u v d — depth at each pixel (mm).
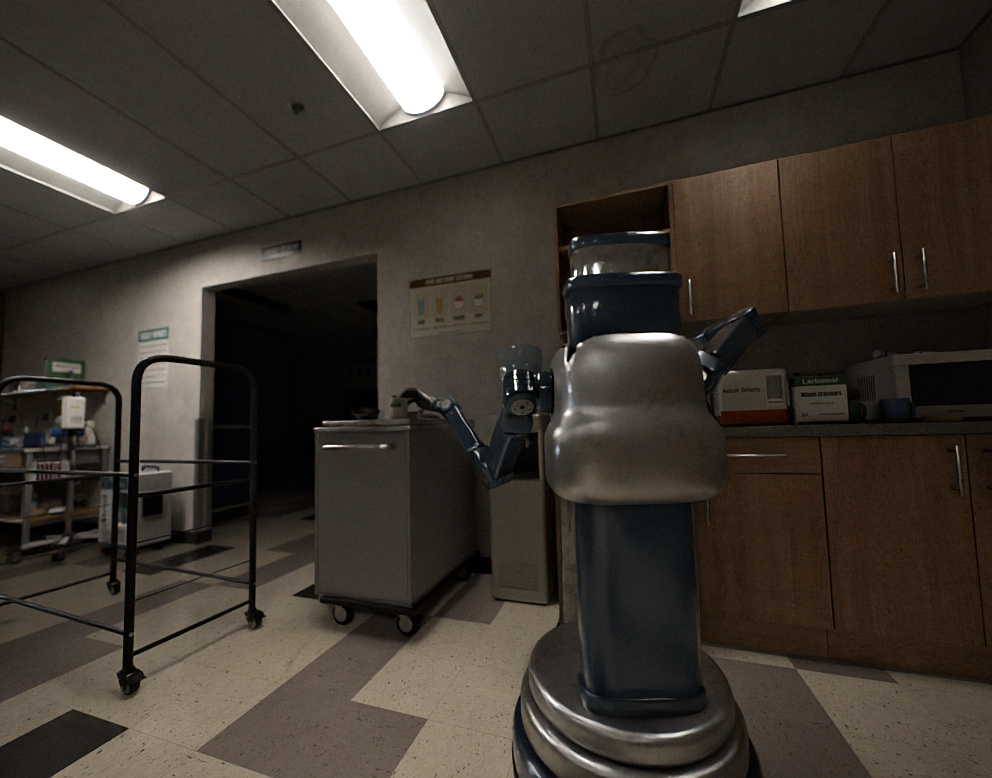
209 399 3425
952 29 1735
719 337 1284
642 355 861
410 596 1665
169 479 3206
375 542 1734
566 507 1661
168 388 3483
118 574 2604
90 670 1539
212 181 2641
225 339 6796
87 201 2832
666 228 2040
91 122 2119
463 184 2635
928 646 1376
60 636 1810
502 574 2043
